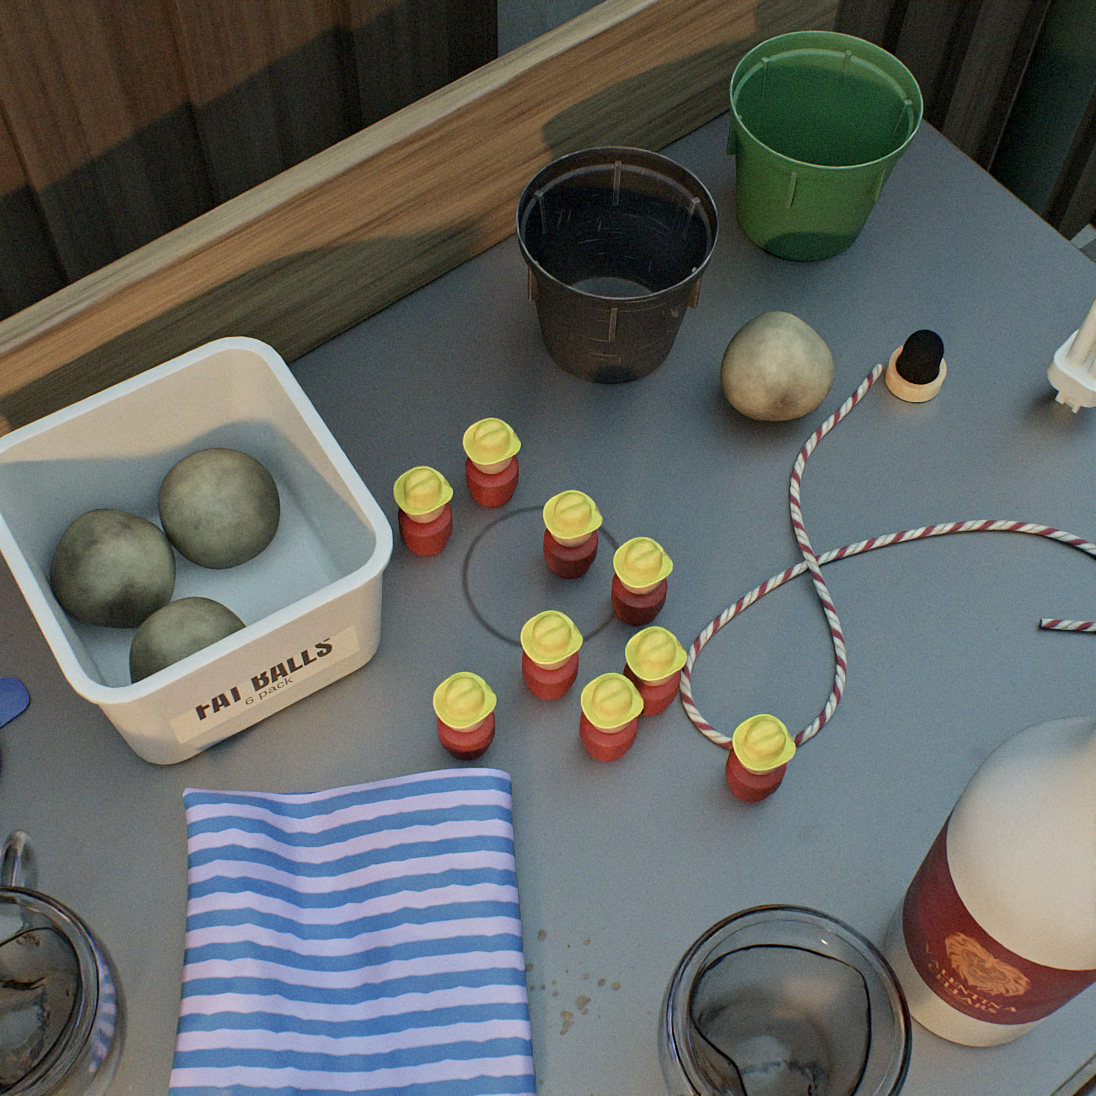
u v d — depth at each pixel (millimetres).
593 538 778
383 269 849
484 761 746
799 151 925
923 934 630
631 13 827
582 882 717
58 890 712
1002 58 1390
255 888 687
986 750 753
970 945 590
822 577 790
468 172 835
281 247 783
